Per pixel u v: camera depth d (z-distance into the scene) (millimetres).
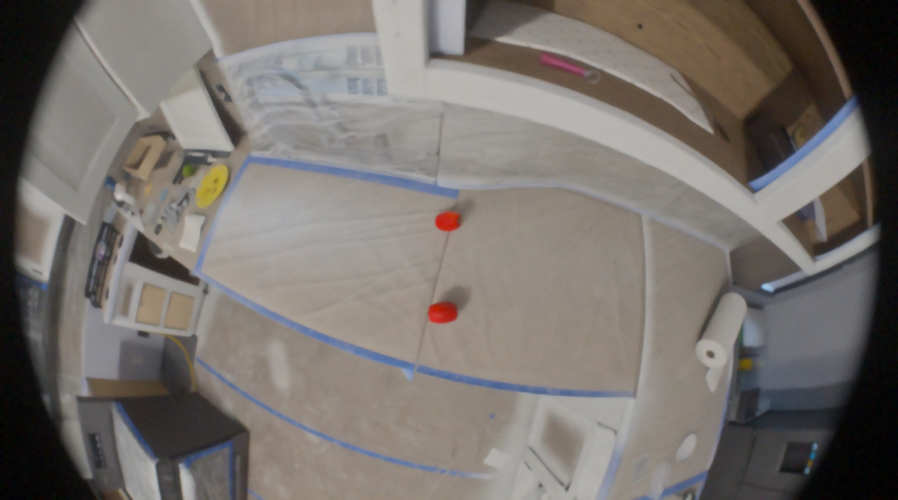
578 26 275
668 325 591
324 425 1194
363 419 1231
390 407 1270
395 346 571
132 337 853
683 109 216
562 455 781
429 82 217
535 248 675
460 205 715
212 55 424
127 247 643
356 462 1116
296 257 643
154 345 1096
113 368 560
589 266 659
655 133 189
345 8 332
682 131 200
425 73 208
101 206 564
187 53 313
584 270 654
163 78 276
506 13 262
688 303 614
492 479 1100
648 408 498
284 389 1254
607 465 493
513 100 215
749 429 517
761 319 1053
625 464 434
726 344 430
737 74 194
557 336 590
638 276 649
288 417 1185
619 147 221
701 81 268
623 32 279
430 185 731
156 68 238
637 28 258
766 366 851
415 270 640
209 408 1031
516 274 648
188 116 624
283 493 937
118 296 573
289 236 664
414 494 1049
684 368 533
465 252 666
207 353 1264
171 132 858
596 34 271
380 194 721
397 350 568
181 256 625
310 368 1323
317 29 368
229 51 393
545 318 607
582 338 587
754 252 600
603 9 257
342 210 701
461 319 604
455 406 1286
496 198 727
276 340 1368
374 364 1361
